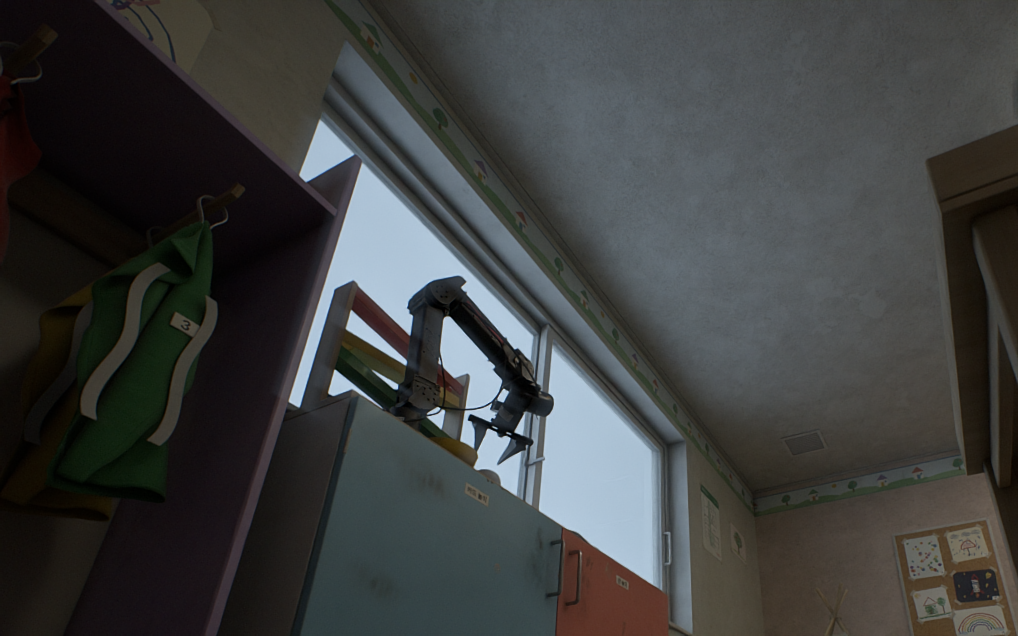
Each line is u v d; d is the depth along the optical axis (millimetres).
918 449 4358
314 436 1048
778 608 4439
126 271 885
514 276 2589
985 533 4035
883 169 2457
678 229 2693
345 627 929
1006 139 623
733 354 3429
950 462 4330
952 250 662
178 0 1345
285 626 880
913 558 4161
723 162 2420
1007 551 989
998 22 2005
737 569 4141
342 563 947
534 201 2560
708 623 3452
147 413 854
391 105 1963
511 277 2567
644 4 1945
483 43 2036
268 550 972
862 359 3484
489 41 2031
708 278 2941
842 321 3212
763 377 3613
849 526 4457
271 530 991
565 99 2199
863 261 2865
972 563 3996
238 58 1453
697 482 3773
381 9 1936
